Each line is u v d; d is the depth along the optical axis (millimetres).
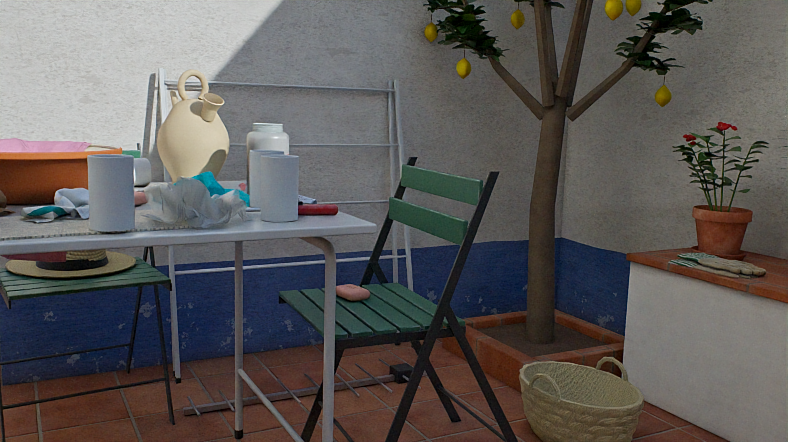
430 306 1819
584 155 3248
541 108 2657
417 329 1654
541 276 2701
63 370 2468
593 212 3213
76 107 2371
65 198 1309
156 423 2144
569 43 2474
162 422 2152
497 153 3174
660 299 2346
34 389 2370
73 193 1354
